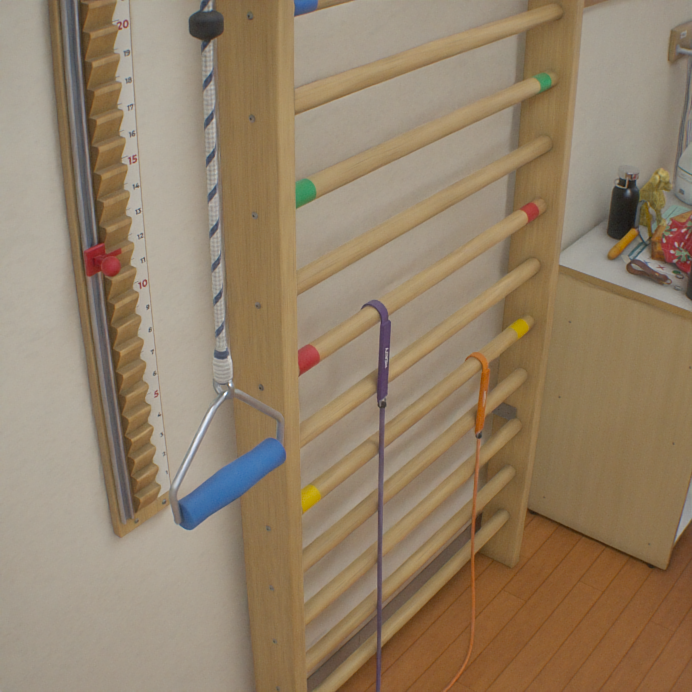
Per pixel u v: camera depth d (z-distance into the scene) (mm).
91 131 1214
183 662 1807
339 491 2061
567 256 2509
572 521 2792
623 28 2465
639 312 2388
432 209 1779
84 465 1435
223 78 1352
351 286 1847
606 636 2469
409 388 2155
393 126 1784
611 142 2627
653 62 2706
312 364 1635
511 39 2020
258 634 1901
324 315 1809
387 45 1688
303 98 1398
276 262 1437
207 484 842
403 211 1745
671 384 2410
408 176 1878
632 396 2498
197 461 1650
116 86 1205
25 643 1443
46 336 1298
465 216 2105
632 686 2324
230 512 1774
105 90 1193
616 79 2526
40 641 1469
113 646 1622
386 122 1763
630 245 2573
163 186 1383
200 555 1742
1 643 1399
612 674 2360
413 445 2259
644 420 2504
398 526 2129
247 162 1391
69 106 1172
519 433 2474
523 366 2382
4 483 1316
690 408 2402
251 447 1656
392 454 2193
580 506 2751
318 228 1708
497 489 2473
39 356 1299
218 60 1344
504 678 2360
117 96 1220
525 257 2252
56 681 1528
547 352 2354
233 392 809
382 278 1923
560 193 2127
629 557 2717
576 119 2400
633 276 2428
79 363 1364
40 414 1333
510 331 2249
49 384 1330
